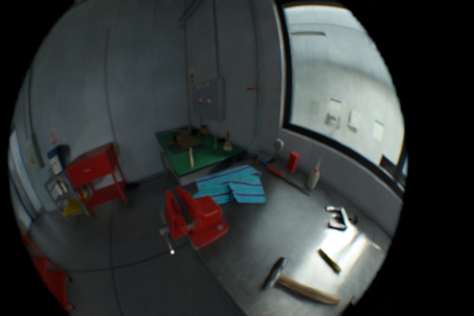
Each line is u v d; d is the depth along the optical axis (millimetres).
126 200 1380
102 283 397
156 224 1214
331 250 159
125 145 1524
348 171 293
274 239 285
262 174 597
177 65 1457
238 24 550
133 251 860
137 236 1032
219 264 245
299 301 85
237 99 933
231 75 886
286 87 575
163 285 617
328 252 161
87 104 924
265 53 533
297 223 310
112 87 1078
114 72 994
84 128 1015
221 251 280
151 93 1454
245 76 767
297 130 613
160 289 577
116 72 1012
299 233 274
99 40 556
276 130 704
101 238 863
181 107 1804
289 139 633
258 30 463
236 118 1021
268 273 196
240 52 696
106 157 1037
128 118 1408
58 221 664
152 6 653
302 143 554
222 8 537
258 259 241
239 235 321
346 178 307
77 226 834
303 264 178
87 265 465
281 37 388
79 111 869
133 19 665
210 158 891
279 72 522
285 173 585
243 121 958
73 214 878
